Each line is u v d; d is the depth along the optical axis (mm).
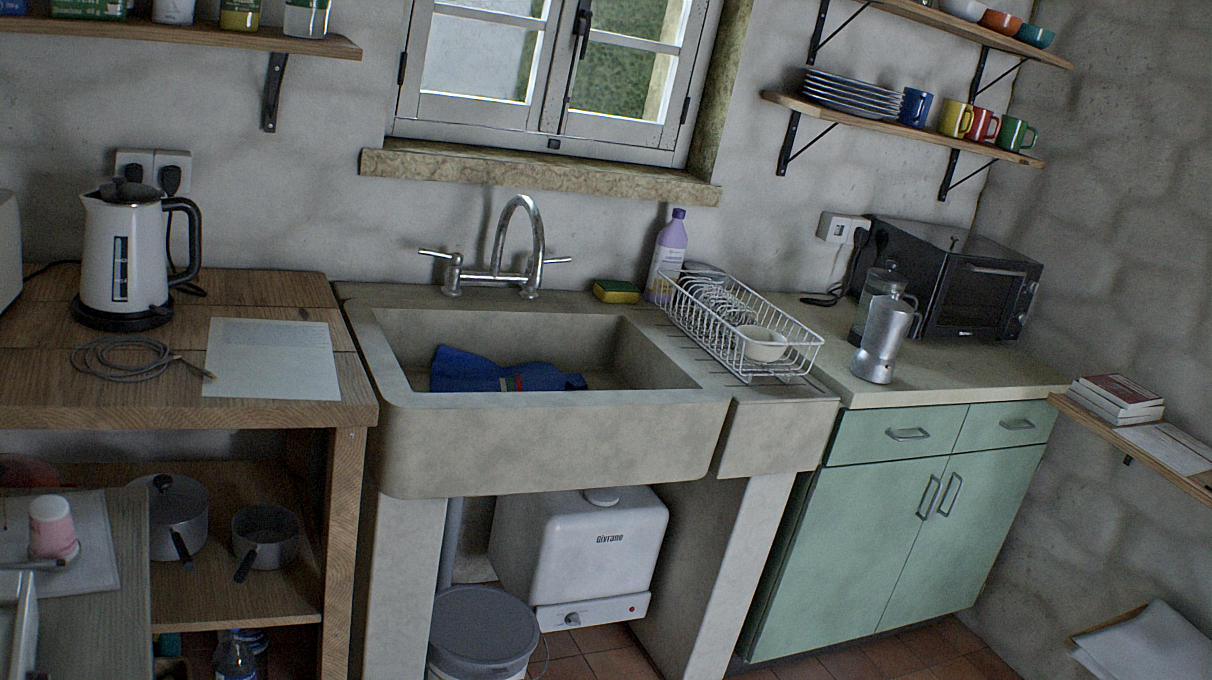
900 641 2434
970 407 2022
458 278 1857
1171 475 1679
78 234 1533
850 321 2240
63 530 927
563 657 2119
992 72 2377
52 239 1514
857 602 2159
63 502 941
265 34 1383
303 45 1370
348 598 1462
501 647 1776
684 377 1748
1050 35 2163
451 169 1811
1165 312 2015
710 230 2179
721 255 2236
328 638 1480
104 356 1238
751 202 2203
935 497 2047
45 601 884
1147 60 2034
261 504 1608
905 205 2433
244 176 1631
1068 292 2289
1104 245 2186
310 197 1716
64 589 908
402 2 1625
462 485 1472
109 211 1273
